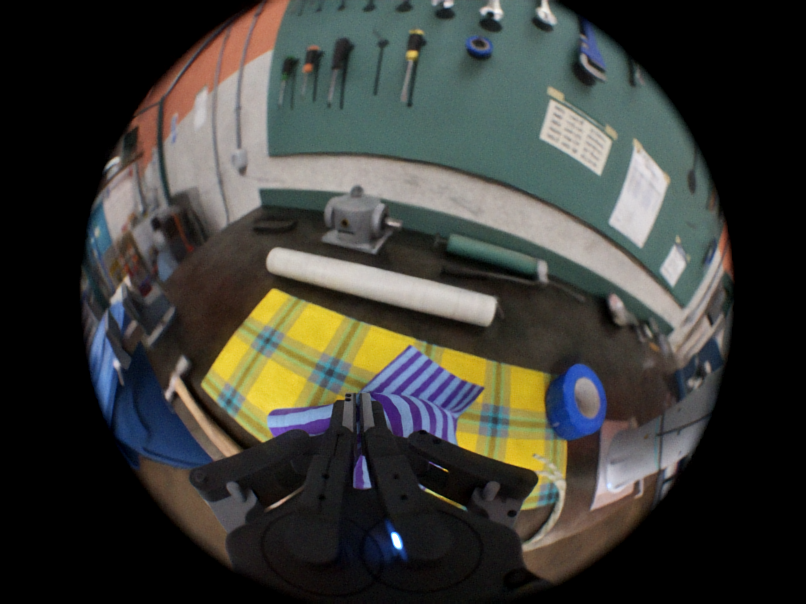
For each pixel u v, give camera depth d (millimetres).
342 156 526
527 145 356
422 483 65
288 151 514
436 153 447
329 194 606
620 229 367
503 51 187
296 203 659
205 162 587
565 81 179
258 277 397
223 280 371
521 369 320
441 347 339
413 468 68
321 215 639
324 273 363
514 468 50
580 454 190
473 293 362
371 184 575
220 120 412
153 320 198
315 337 318
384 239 539
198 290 333
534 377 309
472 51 199
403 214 596
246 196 711
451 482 56
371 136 449
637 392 259
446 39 201
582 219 418
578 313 456
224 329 287
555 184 393
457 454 63
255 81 303
